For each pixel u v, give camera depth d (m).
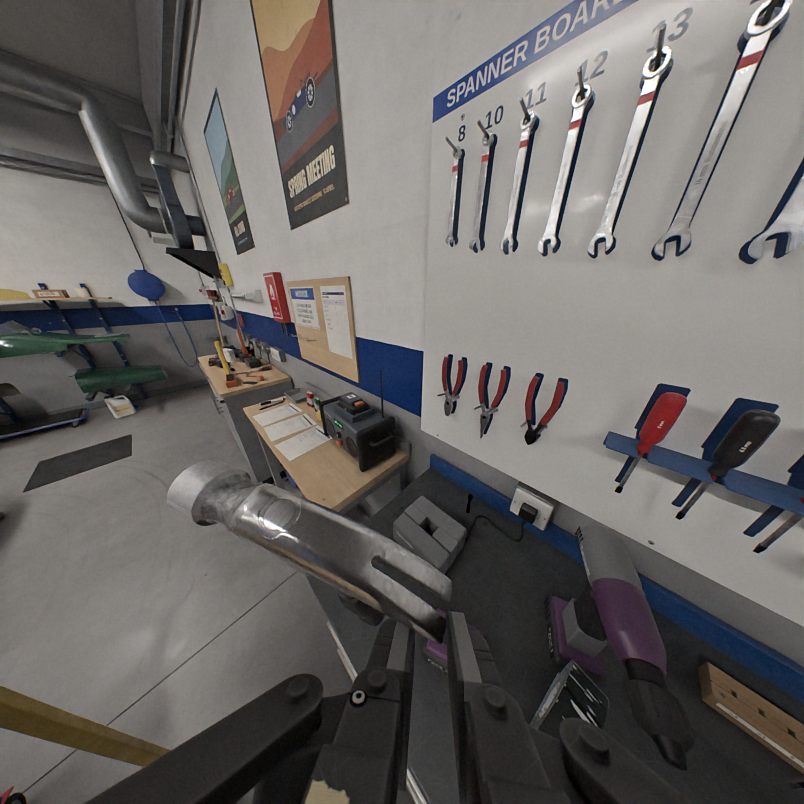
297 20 0.629
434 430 0.726
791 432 0.270
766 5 0.199
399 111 0.513
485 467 0.666
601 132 0.301
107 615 1.099
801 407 0.260
